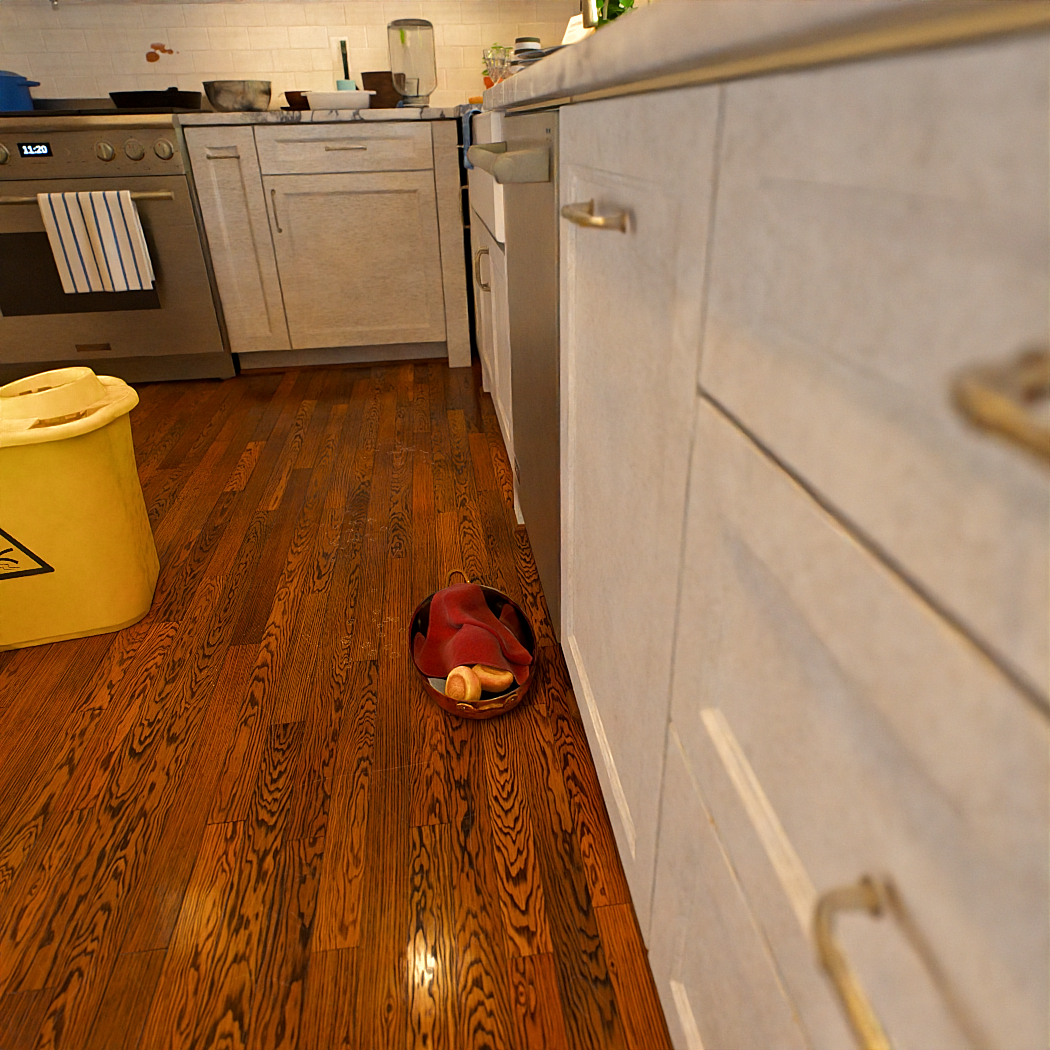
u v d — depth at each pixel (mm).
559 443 1050
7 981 865
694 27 349
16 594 1367
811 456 334
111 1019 825
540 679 1313
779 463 377
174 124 2449
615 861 986
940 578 253
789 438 354
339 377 2941
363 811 1068
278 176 2625
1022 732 221
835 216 308
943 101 232
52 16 2823
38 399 1283
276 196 2653
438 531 1802
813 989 378
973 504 234
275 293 2805
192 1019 823
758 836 435
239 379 2949
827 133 299
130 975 867
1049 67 192
